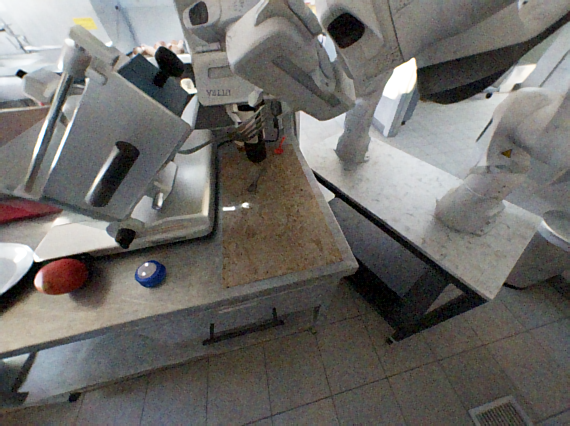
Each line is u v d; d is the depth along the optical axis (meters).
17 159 0.342
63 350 0.890
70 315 0.391
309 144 2.516
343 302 1.254
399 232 0.675
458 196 0.645
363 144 0.890
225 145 0.805
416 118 2.960
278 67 0.216
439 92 0.251
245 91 0.335
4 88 1.935
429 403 0.947
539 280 1.181
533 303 1.234
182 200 0.471
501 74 0.227
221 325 0.529
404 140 2.547
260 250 0.478
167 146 0.323
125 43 2.040
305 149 1.027
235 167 0.701
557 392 0.965
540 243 1.072
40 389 0.803
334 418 0.918
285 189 0.621
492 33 0.205
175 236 0.461
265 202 0.584
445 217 0.691
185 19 0.293
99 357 0.871
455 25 0.166
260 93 0.264
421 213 0.729
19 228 0.537
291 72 0.228
